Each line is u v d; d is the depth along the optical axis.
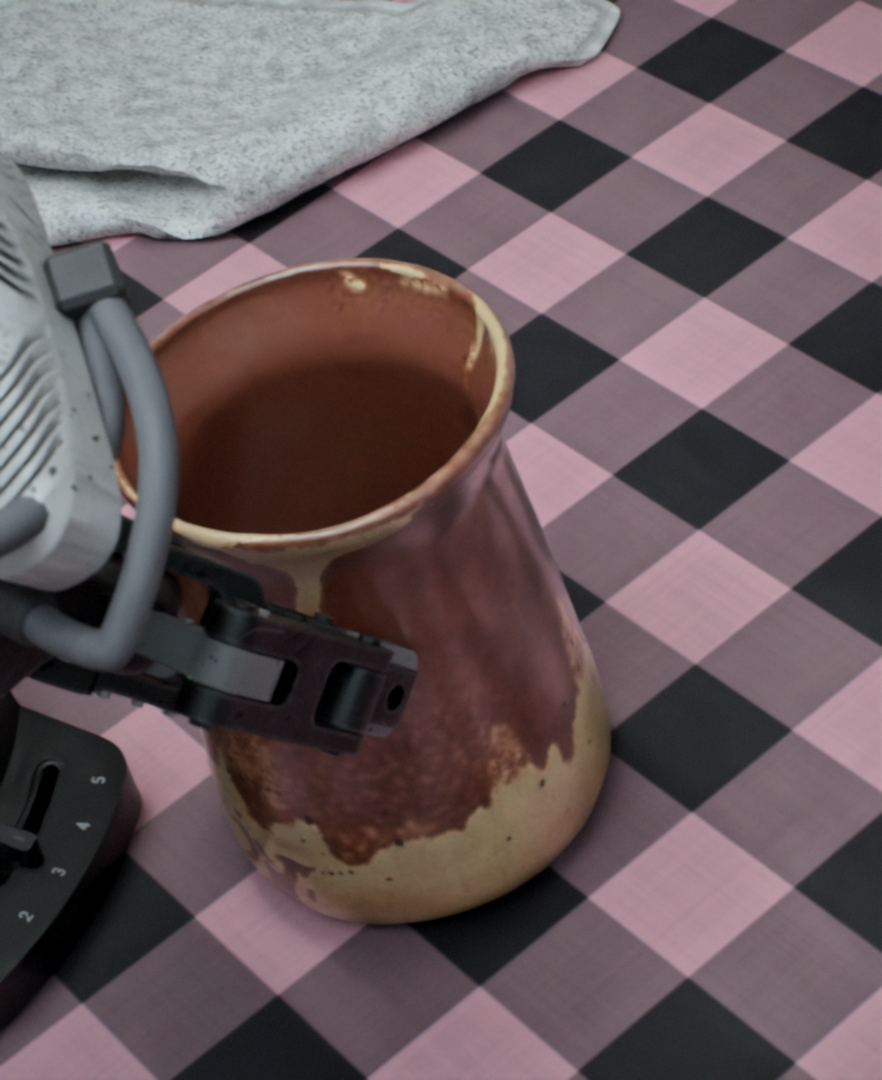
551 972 0.678
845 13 0.957
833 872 0.683
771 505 0.784
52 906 0.705
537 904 0.694
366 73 0.947
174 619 0.543
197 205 0.934
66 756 0.740
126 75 0.991
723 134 0.919
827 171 0.893
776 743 0.718
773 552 0.770
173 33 1.030
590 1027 0.663
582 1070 0.655
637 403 0.828
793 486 0.788
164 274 0.925
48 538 0.458
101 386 0.482
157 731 0.767
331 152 0.927
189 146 0.927
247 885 0.719
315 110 0.935
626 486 0.802
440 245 0.906
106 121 0.958
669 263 0.874
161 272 0.926
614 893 0.692
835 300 0.844
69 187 0.950
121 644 0.471
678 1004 0.663
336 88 0.945
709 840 0.698
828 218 0.875
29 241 0.486
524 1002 0.673
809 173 0.894
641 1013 0.663
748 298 0.854
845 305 0.842
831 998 0.655
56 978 0.709
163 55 1.018
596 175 0.917
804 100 0.924
